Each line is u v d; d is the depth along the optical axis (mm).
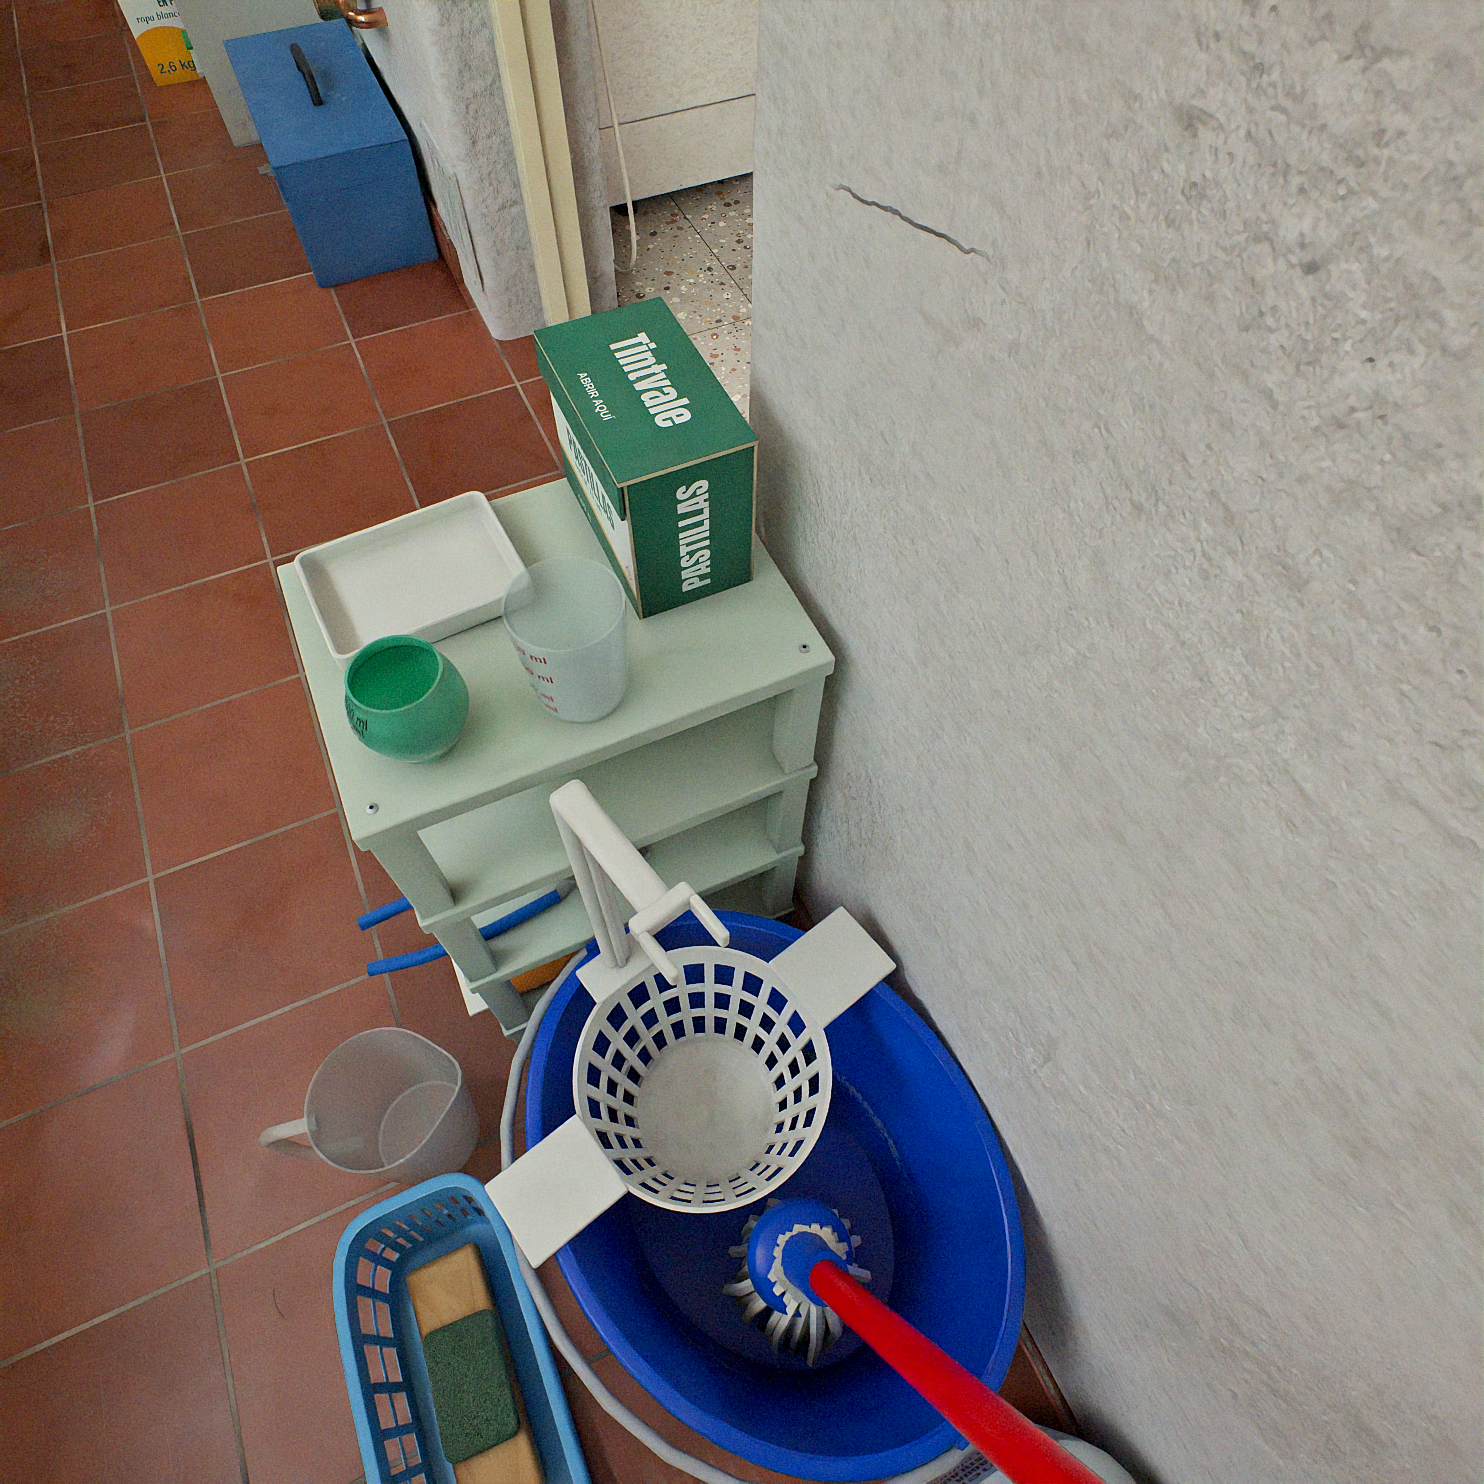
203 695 1131
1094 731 373
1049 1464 345
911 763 553
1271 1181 372
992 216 320
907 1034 680
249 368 1436
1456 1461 330
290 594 578
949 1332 651
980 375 358
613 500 494
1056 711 392
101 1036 926
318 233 1469
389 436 1361
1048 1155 577
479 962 690
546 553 596
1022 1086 575
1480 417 201
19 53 1933
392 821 500
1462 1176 281
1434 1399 329
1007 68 289
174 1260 828
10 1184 858
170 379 1422
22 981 953
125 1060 914
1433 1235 301
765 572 589
